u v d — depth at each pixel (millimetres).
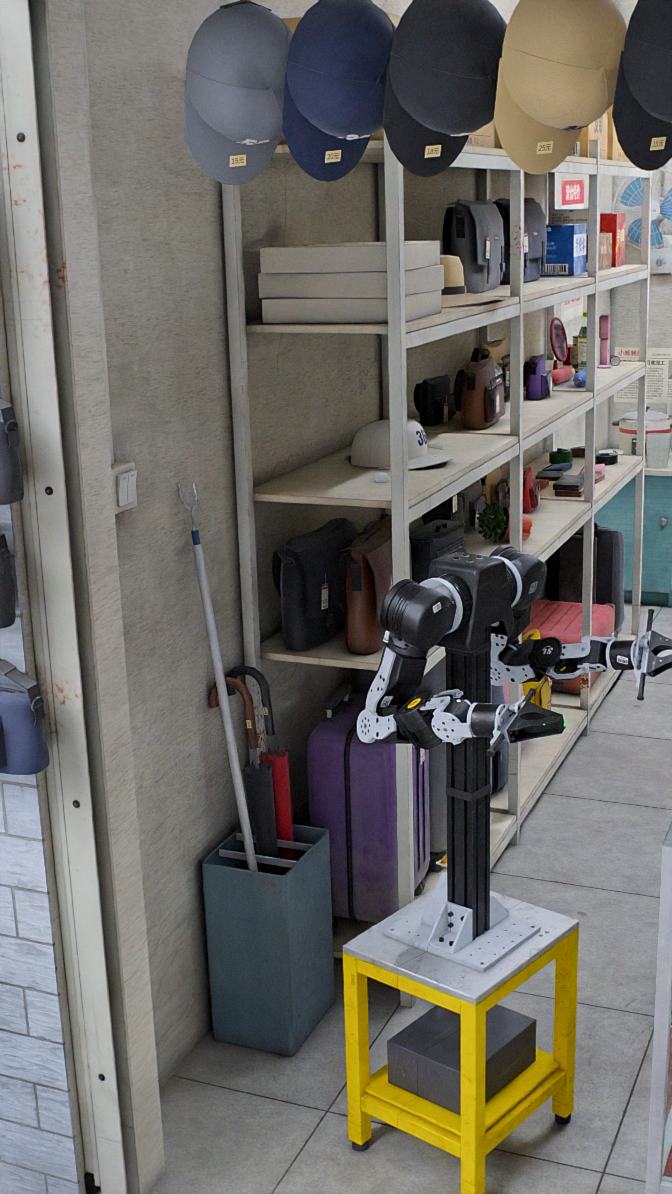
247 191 3141
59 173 2052
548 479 5212
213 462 3095
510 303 3702
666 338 6779
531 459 5648
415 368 4274
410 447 3448
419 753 3521
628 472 5415
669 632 6235
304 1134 2919
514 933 2746
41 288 2056
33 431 2128
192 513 2959
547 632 5211
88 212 2288
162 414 2869
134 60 2656
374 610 3250
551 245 4720
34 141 1997
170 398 2894
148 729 2918
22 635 2213
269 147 2200
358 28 1958
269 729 3221
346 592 3264
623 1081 3061
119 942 2396
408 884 3286
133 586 2816
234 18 2030
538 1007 3360
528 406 4432
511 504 3941
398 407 2982
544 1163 2804
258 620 3281
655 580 6588
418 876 3609
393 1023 3314
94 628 2410
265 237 3245
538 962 2709
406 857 3268
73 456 2164
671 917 2045
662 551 6539
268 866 3203
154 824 2973
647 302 5501
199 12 2871
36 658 2244
